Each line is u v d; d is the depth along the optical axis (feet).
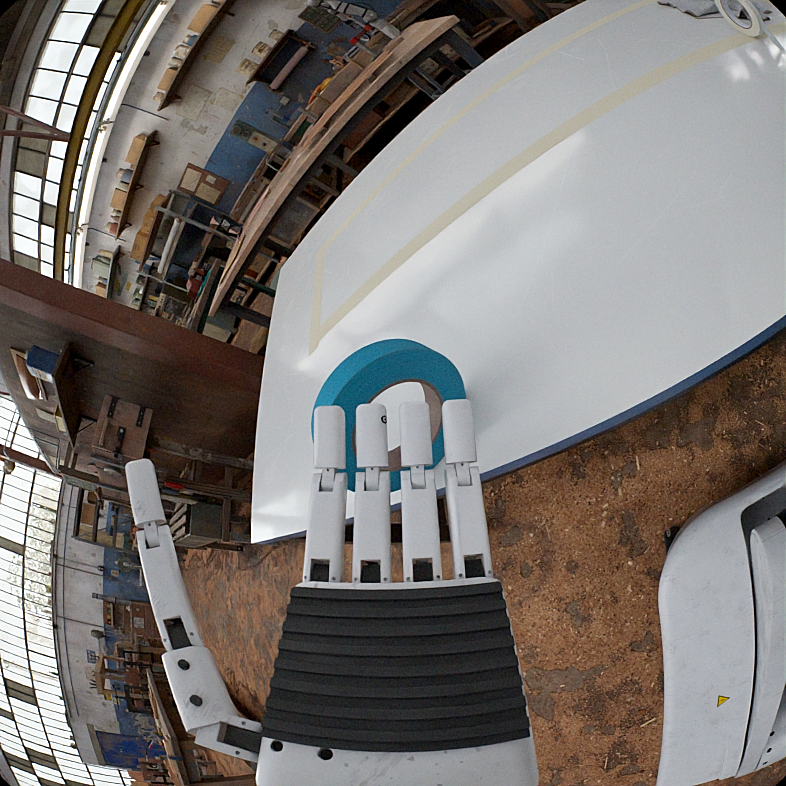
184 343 4.954
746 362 1.700
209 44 5.613
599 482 2.550
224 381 5.711
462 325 1.094
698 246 0.537
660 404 0.724
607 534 2.341
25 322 3.416
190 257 13.571
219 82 7.096
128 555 16.595
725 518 0.952
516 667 0.238
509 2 4.934
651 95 0.623
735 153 0.408
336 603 0.325
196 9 4.115
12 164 5.229
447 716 0.200
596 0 0.804
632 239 0.689
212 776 5.886
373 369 0.746
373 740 0.182
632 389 0.633
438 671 0.244
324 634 0.286
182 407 6.487
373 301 1.571
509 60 1.344
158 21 3.481
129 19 2.012
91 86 3.092
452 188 1.366
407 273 1.426
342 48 6.946
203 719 0.188
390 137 8.923
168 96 6.560
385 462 0.490
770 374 1.497
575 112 0.899
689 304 0.551
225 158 9.893
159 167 9.286
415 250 1.433
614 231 0.735
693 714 0.588
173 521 6.801
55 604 10.761
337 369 0.777
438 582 0.352
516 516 3.064
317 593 0.332
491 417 0.913
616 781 1.019
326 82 6.754
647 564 1.979
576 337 0.775
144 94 6.340
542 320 0.866
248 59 6.345
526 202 1.009
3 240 7.946
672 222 0.596
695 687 0.679
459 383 0.898
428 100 7.783
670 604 1.012
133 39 3.469
